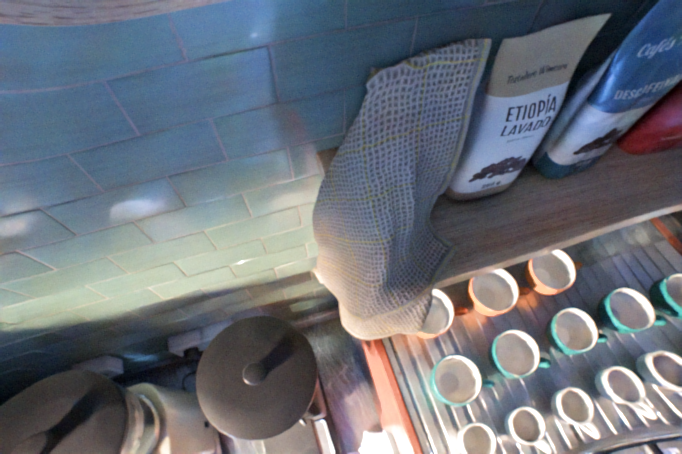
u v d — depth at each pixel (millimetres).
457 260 447
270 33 348
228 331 698
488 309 744
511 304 756
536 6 414
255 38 348
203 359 676
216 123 421
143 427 733
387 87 281
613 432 708
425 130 321
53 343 802
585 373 751
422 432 704
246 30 338
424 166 351
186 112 396
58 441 612
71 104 344
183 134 420
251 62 369
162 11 273
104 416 628
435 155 346
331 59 395
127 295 714
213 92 385
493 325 796
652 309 743
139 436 723
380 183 339
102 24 295
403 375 702
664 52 352
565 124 434
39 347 797
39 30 291
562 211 479
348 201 373
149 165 444
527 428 694
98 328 806
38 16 259
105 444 611
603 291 831
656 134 481
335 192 382
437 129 326
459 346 773
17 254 508
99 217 495
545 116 364
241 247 689
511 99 341
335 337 1267
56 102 339
